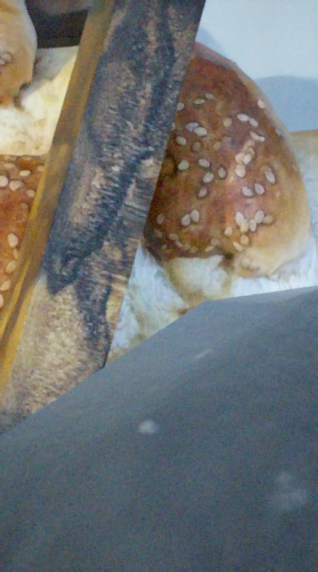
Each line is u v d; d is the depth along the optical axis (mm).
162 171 262
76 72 254
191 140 261
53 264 236
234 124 263
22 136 295
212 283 268
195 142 261
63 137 248
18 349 233
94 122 240
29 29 300
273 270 270
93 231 239
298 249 271
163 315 268
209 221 260
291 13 363
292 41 360
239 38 360
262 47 359
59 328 236
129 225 242
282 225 265
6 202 260
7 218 258
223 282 268
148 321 270
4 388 232
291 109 351
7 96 296
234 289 268
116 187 241
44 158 273
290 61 357
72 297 238
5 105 297
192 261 267
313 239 278
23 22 298
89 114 240
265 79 355
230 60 286
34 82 302
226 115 264
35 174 266
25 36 297
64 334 237
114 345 271
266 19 363
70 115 248
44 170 254
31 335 234
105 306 240
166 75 246
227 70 276
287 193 266
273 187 263
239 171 259
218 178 259
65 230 237
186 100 266
